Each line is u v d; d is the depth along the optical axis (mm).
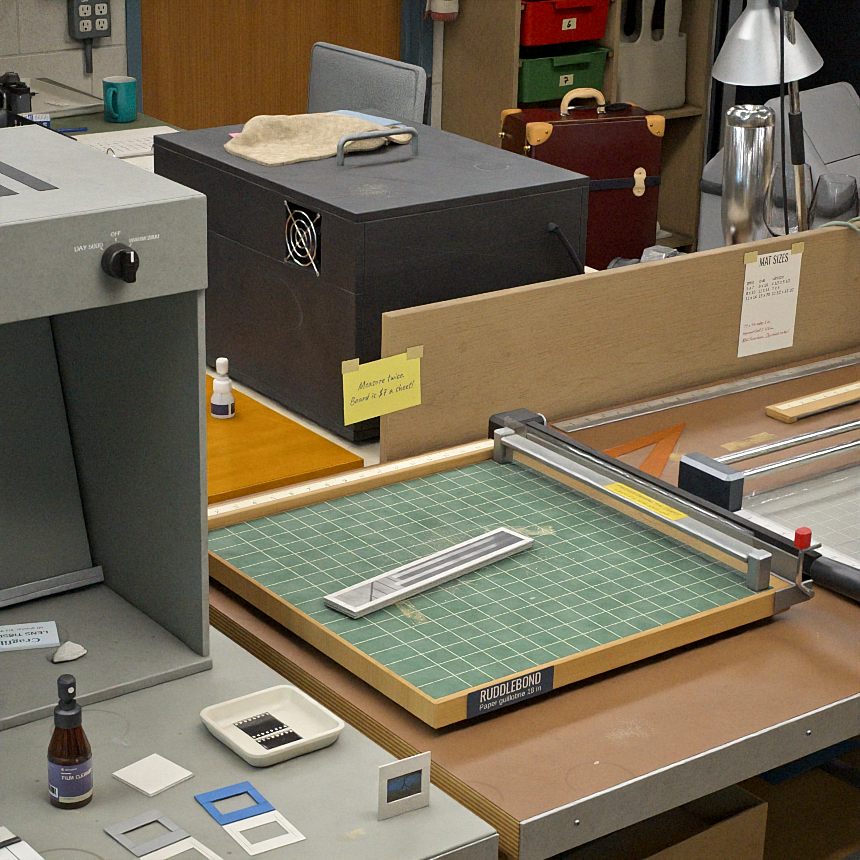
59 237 1724
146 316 1916
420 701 1845
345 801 1741
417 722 1873
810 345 2875
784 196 3066
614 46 6041
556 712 1897
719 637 2051
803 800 2251
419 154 2753
